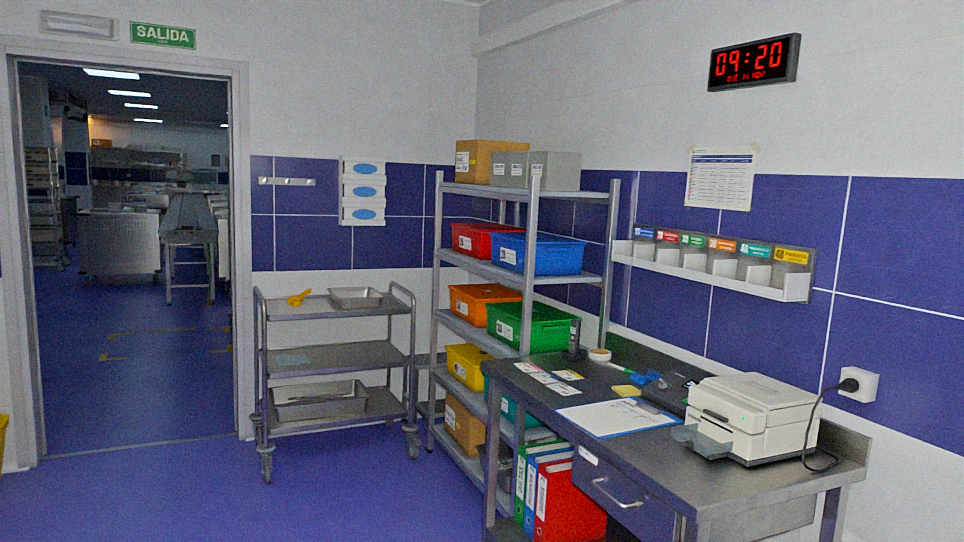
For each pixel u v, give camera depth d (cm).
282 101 343.1
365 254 377.9
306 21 341.4
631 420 186.1
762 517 158.0
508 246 272.9
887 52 161.0
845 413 174.3
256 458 342.6
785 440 162.8
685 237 225.7
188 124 1570.1
